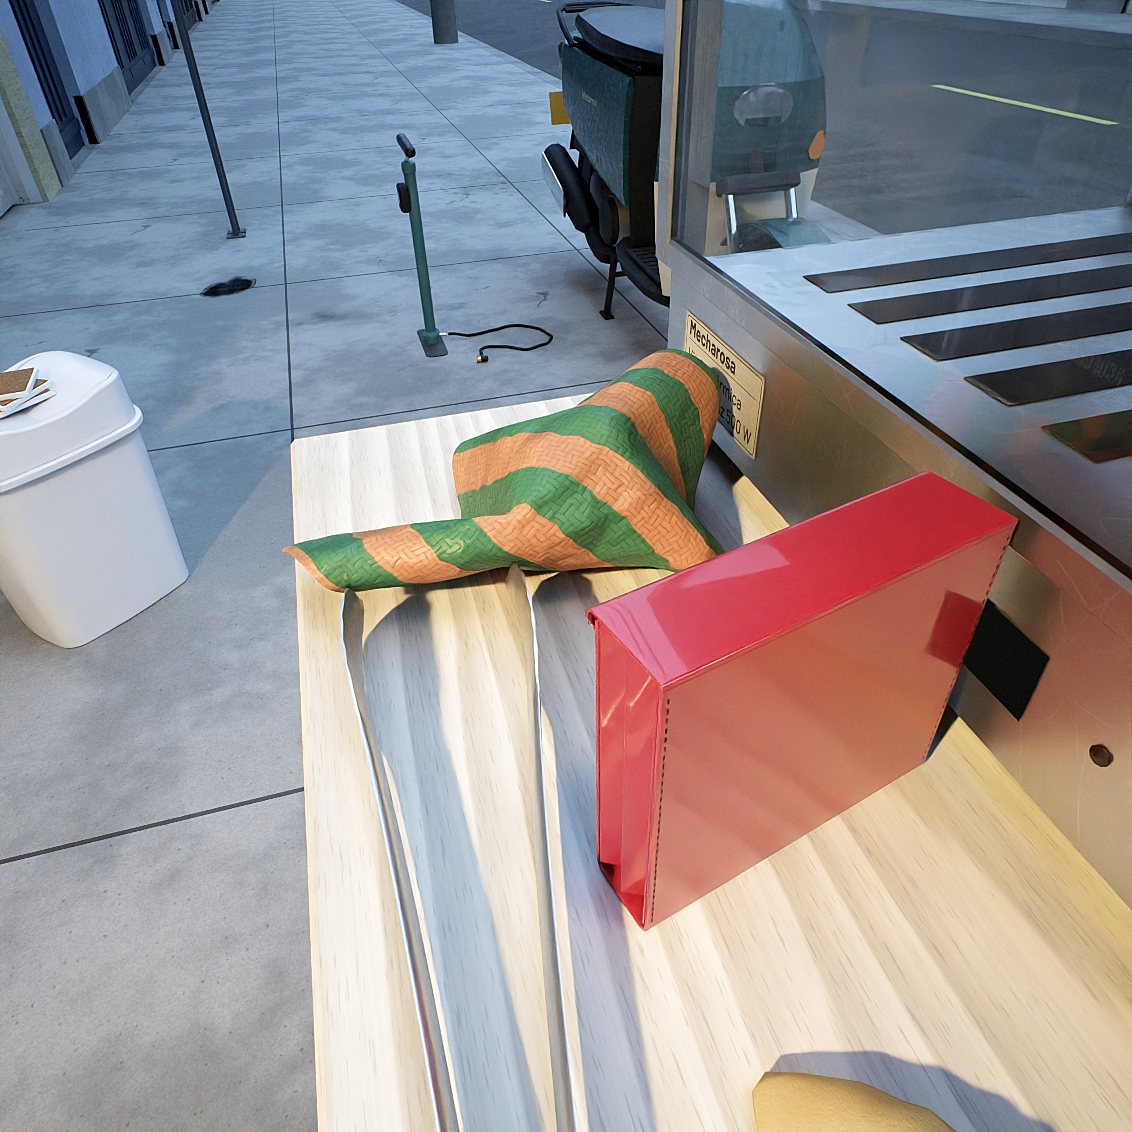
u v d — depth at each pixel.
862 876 0.237
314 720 0.290
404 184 2.283
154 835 1.179
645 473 0.313
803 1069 0.197
